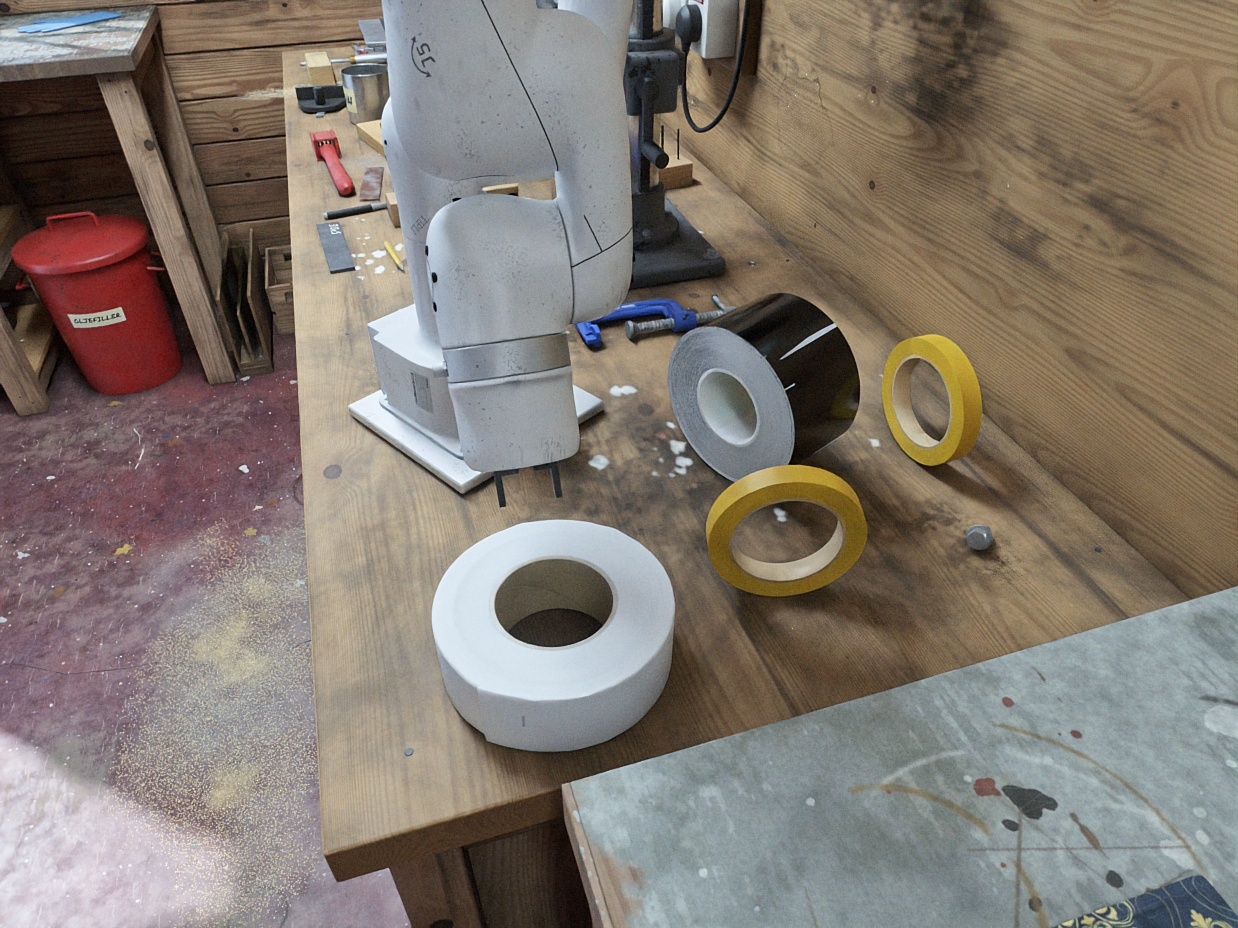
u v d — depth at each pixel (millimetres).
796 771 411
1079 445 692
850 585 628
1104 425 663
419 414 743
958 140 756
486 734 518
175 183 2578
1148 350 611
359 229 1125
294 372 2482
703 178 1264
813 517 686
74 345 2292
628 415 796
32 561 1885
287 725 1558
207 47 2387
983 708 439
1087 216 638
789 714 542
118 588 1822
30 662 1668
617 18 553
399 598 619
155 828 1402
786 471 556
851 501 558
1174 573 627
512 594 575
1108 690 447
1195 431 587
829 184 977
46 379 2397
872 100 866
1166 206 574
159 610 1773
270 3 2368
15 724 1558
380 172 1276
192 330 2316
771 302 675
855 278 964
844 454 749
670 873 373
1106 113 604
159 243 2152
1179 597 618
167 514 2005
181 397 2384
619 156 463
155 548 1916
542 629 596
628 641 519
